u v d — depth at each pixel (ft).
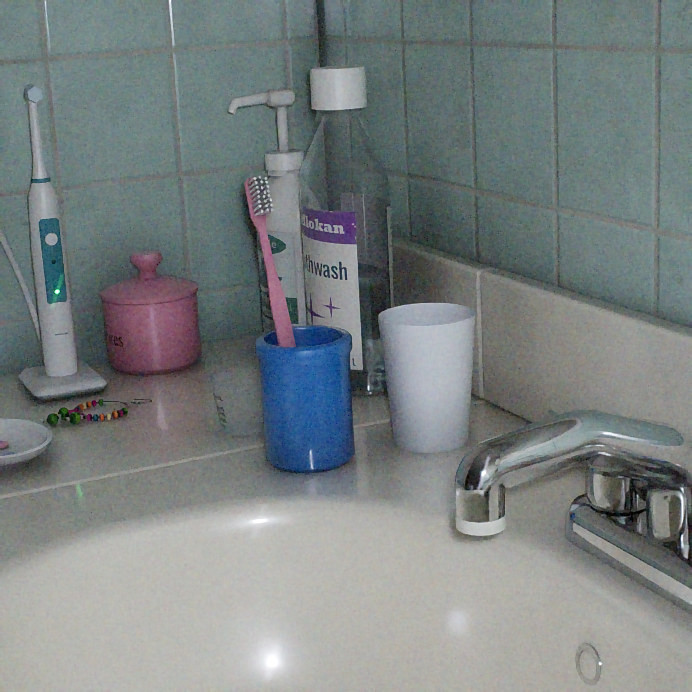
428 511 2.625
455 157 3.347
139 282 3.672
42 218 3.424
